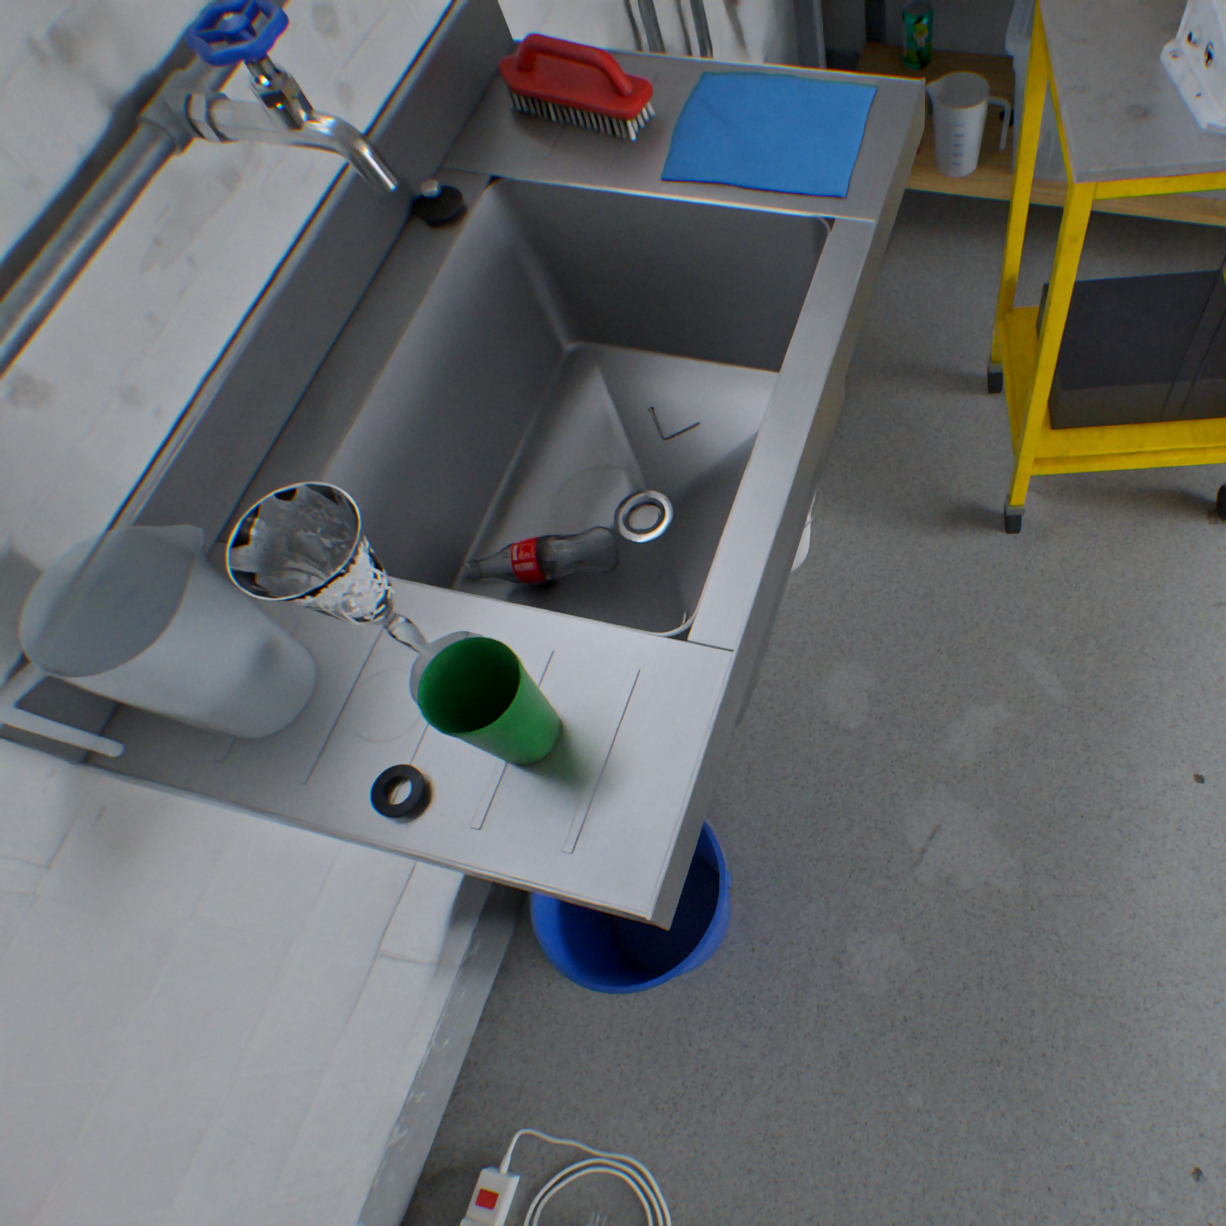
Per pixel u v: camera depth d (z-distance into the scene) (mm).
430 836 638
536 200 927
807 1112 1347
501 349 988
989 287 1964
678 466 1036
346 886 1044
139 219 653
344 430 793
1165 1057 1341
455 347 911
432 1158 1361
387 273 867
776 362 1063
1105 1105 1322
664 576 979
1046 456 1521
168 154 624
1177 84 1048
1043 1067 1348
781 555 743
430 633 704
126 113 630
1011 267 1551
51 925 701
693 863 1505
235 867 872
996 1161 1304
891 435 1827
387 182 637
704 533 997
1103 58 1079
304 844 960
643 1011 1422
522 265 992
